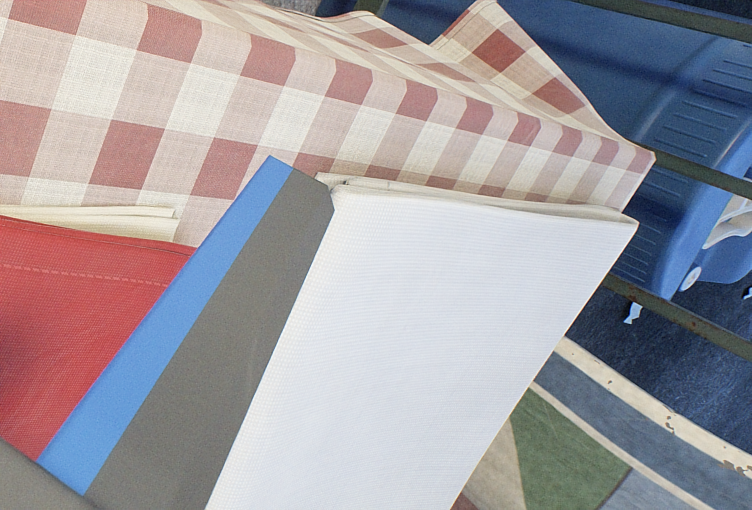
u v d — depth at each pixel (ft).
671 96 2.592
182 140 0.900
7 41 0.730
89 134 0.830
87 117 0.818
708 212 2.571
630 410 1.776
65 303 0.901
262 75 0.912
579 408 1.867
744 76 2.484
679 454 1.690
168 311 0.171
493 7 1.767
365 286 1.110
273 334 0.185
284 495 1.323
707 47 2.611
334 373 1.194
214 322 0.173
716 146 2.456
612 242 1.414
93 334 0.951
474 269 1.267
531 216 1.234
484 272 1.288
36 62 0.756
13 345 0.893
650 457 1.735
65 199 0.858
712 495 1.634
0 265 0.824
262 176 0.249
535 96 1.639
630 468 1.767
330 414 1.260
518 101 1.398
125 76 0.816
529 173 1.332
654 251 2.638
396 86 1.044
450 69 1.404
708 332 2.164
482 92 1.325
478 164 1.238
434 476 1.615
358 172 1.094
